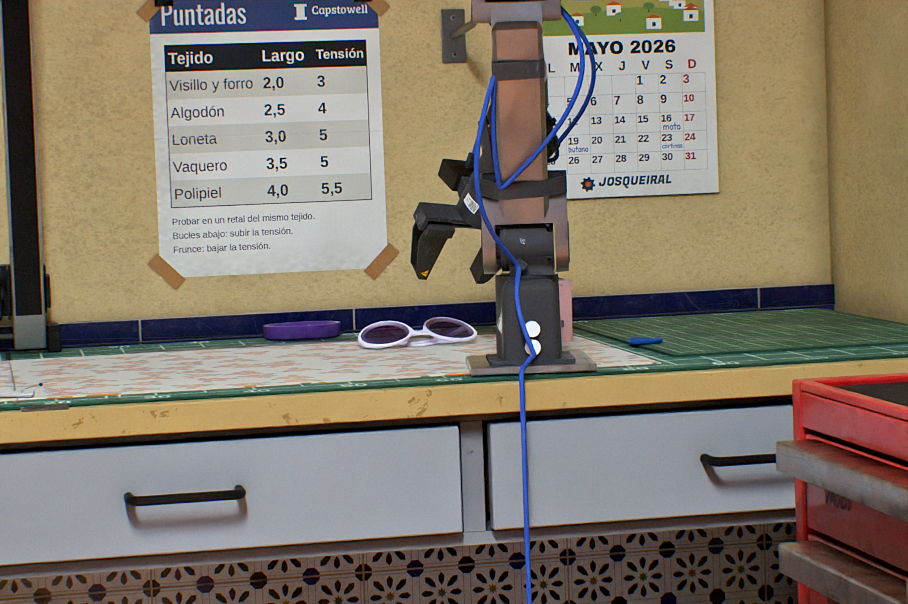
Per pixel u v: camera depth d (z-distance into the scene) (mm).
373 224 3018
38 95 2921
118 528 2275
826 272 3153
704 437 2396
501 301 2411
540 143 2357
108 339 2942
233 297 2986
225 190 2975
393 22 3009
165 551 2286
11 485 2251
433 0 3019
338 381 2374
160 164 2956
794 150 3133
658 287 3104
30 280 2816
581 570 3094
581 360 2406
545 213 2395
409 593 3047
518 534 2379
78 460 2263
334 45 2994
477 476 2366
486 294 3056
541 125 2348
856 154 3040
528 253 2403
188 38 2954
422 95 3023
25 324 2830
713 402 2414
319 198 3001
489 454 2357
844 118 3076
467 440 2362
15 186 2789
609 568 3102
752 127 3119
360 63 3002
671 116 3088
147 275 2962
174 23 2950
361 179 3011
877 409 1729
